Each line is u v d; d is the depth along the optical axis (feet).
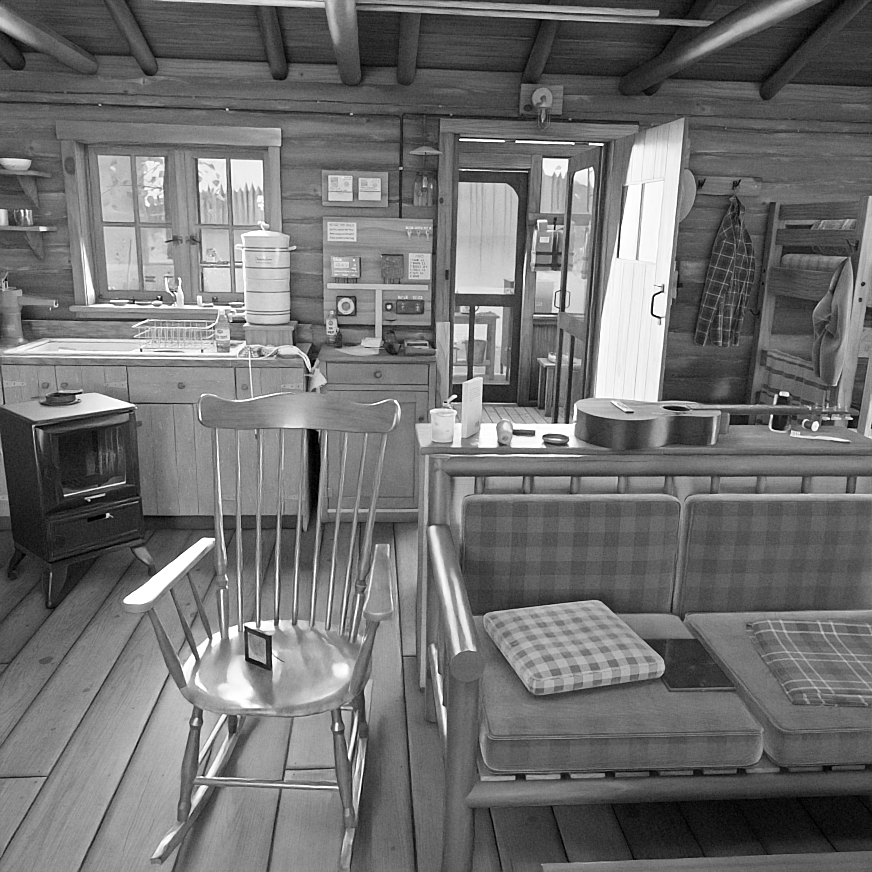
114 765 7.462
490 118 13.619
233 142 13.275
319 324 14.279
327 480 13.505
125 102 13.108
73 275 13.667
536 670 6.224
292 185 13.618
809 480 8.157
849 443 8.572
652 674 6.403
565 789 5.948
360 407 7.402
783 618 7.374
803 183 14.302
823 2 11.779
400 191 13.694
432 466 7.794
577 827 6.827
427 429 8.736
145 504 12.862
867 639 7.180
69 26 12.349
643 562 7.690
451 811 5.926
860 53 13.146
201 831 6.678
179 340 13.569
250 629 6.707
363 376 13.094
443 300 14.144
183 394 12.454
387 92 13.362
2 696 8.500
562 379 23.225
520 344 22.793
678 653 6.915
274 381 12.510
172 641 9.697
